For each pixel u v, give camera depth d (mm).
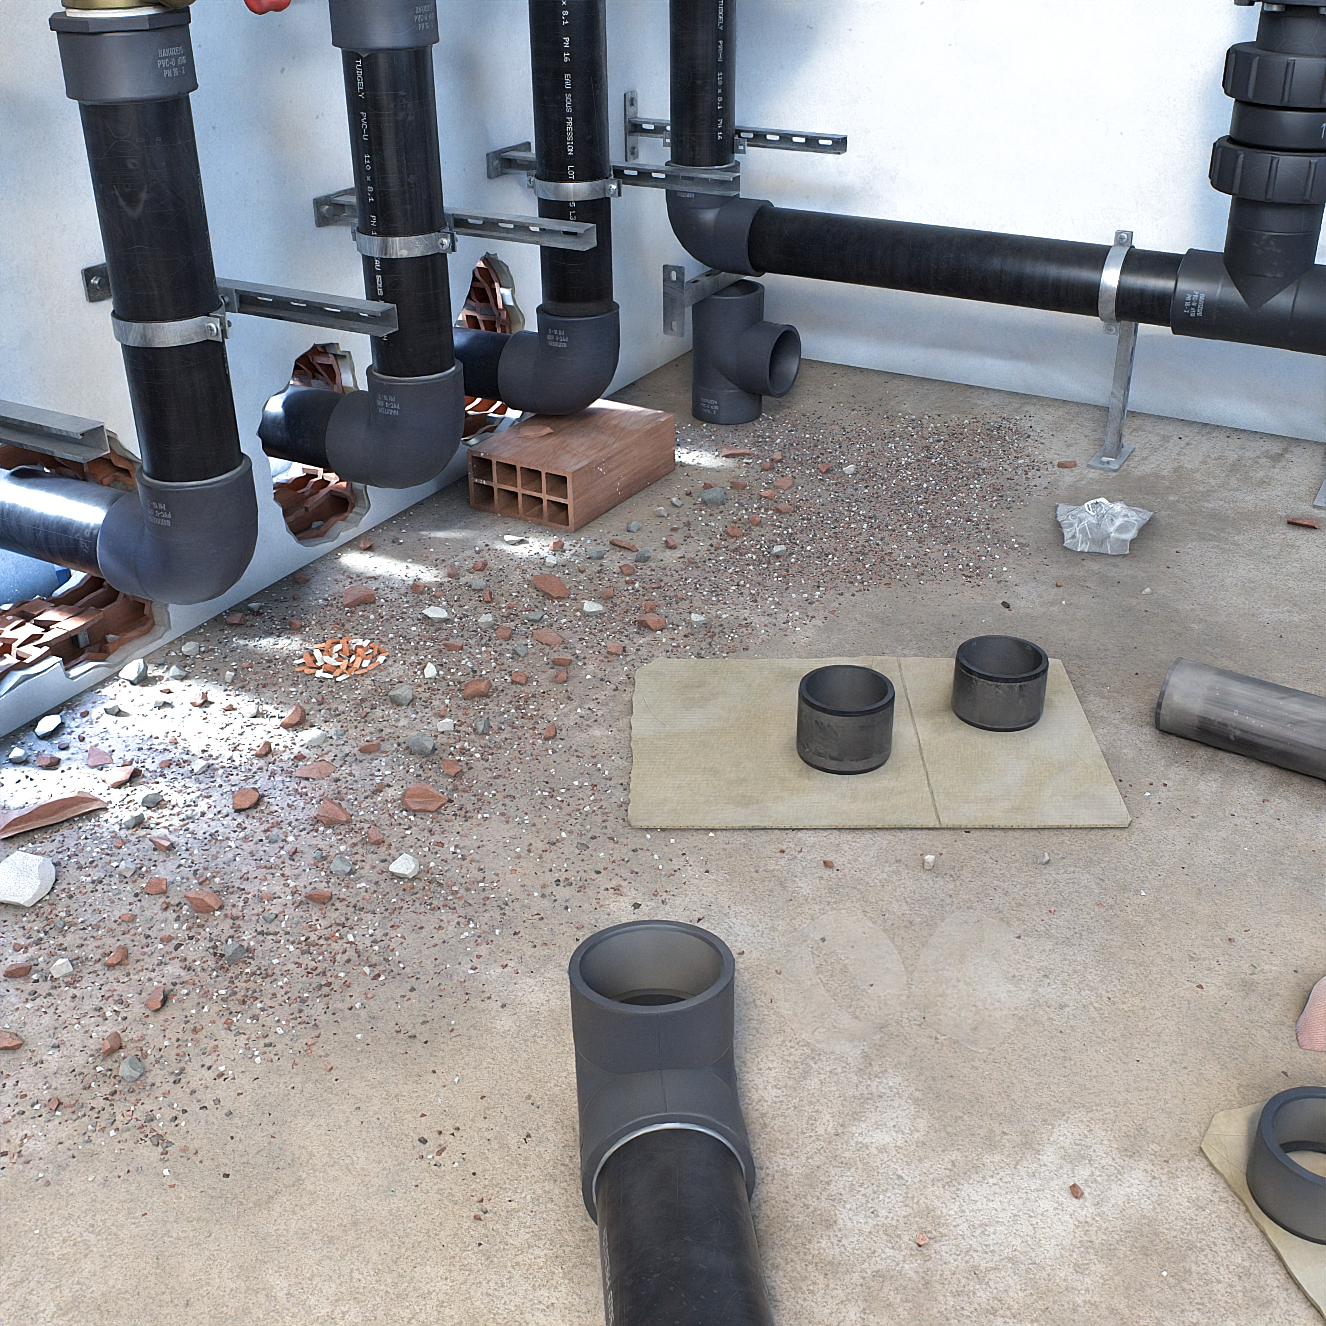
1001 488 2472
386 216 1888
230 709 1873
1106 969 1435
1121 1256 1144
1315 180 2067
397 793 1710
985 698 1789
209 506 1690
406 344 1968
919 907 1521
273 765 1763
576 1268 1141
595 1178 1109
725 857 1598
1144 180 2616
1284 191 2079
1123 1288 1119
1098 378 2808
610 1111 1123
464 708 1868
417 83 1828
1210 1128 1251
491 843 1624
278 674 1953
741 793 1697
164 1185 1213
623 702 1883
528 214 2530
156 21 1452
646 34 2717
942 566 2219
